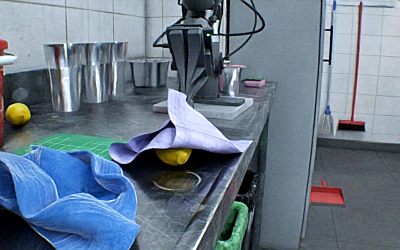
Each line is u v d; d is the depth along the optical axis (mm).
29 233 284
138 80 1244
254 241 1574
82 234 266
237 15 1459
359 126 3130
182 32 520
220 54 801
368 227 1810
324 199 2183
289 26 1402
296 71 1435
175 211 338
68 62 783
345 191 2301
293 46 1416
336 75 3156
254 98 1020
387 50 2956
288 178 1549
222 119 743
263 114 807
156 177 424
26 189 275
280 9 1397
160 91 1146
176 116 474
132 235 253
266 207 1614
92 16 1145
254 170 1450
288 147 1518
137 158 492
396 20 2871
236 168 450
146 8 1557
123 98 1004
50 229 272
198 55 521
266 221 1631
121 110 831
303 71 1426
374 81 3054
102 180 334
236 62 1507
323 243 1682
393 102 3037
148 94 1081
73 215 263
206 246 300
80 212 263
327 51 3134
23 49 845
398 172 2612
